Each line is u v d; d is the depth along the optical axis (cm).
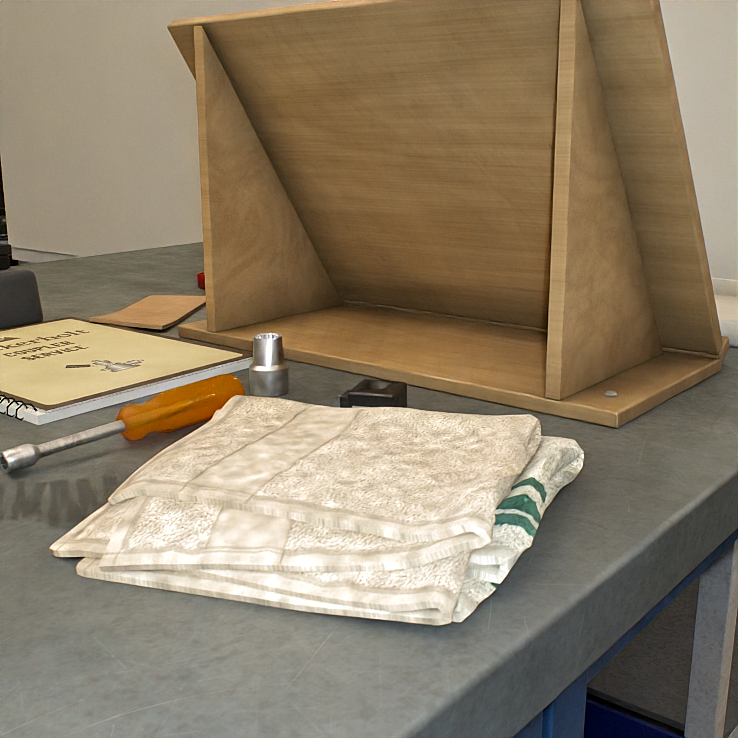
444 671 35.3
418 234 87.1
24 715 32.6
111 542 43.3
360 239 92.6
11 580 42.5
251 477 46.5
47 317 101.8
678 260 71.9
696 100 117.3
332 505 43.3
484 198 78.7
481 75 69.3
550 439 53.5
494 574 40.7
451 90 72.0
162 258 146.9
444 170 78.9
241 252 89.0
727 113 115.1
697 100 117.2
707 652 132.6
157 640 37.5
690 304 74.6
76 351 82.4
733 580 129.1
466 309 91.5
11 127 219.9
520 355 78.8
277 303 93.8
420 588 38.3
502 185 76.4
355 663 35.9
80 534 45.5
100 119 197.0
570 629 40.8
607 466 56.5
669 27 117.6
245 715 32.7
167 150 184.9
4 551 45.4
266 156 89.6
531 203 76.1
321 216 93.4
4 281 92.8
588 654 42.7
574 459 53.2
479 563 41.3
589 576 42.7
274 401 57.4
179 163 183.3
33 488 53.4
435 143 77.1
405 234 88.1
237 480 46.2
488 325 90.6
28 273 95.0
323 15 73.5
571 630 40.8
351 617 39.3
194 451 50.1
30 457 55.5
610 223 67.6
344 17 72.5
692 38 116.1
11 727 32.0
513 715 37.8
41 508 50.6
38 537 47.0
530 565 43.8
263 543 41.7
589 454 58.5
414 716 32.6
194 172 181.0
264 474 46.9
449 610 37.2
